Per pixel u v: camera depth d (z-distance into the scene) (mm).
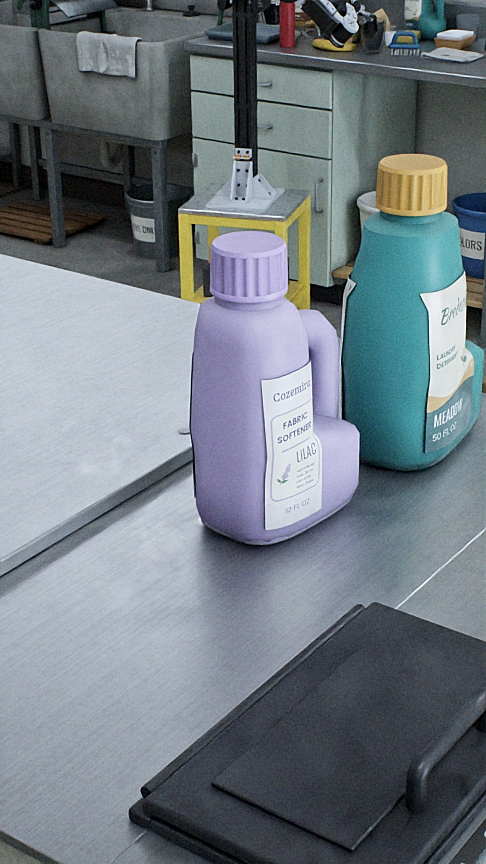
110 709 842
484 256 4818
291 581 970
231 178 4616
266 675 871
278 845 707
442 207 1052
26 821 754
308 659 853
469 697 812
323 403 1051
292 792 739
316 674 839
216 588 964
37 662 887
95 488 1069
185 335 1352
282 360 950
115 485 1073
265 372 947
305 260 4809
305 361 971
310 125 4769
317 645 869
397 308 1052
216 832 717
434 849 712
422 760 722
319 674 839
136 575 980
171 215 5492
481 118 5047
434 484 1097
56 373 1272
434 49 4732
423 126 5199
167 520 1051
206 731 822
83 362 1295
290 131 4827
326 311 5016
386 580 970
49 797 771
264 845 707
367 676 832
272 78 4792
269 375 949
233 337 944
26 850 740
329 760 762
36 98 5471
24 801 768
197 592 959
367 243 1060
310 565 989
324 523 1044
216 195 4661
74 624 926
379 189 1055
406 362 1066
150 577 978
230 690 857
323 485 1020
